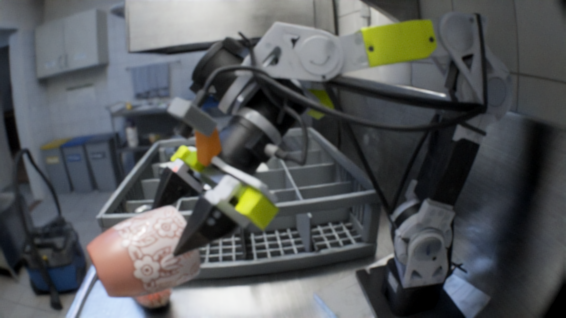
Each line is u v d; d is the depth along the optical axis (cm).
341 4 92.8
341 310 37.8
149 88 307.1
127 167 334.2
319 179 73.5
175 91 319.9
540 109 26.1
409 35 25.1
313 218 62.7
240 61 30.6
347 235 58.6
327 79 27.0
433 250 30.0
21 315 105.0
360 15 75.0
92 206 261.0
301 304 41.8
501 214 32.5
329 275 48.1
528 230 26.4
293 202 47.2
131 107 297.8
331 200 47.4
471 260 38.7
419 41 25.1
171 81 316.5
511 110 31.3
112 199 50.2
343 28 95.0
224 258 55.0
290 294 44.3
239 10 88.1
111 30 290.4
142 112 264.3
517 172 29.5
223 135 29.6
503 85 23.6
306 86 104.8
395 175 67.2
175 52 147.5
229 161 28.2
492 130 34.6
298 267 50.3
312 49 26.3
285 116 30.6
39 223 218.1
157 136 309.6
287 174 68.8
